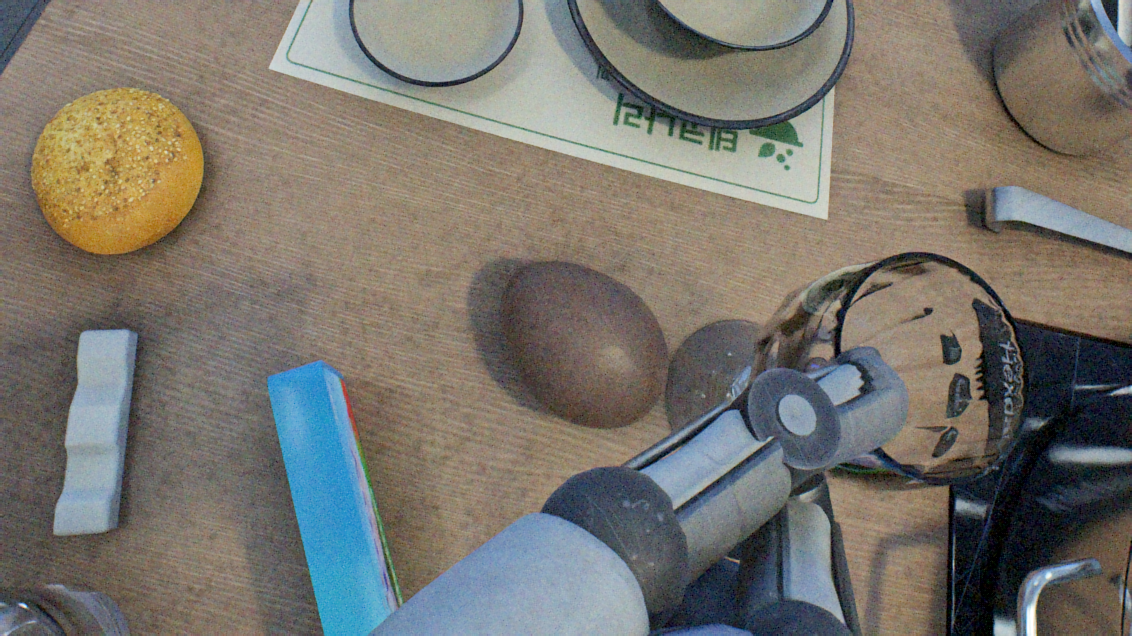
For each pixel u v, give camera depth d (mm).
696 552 80
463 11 400
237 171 342
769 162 398
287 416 232
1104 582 251
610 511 78
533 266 312
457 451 301
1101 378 369
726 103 393
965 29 473
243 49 373
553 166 375
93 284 304
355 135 363
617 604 68
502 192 363
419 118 374
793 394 98
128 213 297
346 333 316
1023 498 320
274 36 380
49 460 268
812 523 97
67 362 286
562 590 67
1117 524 261
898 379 106
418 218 349
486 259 345
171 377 293
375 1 386
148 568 257
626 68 388
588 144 384
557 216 363
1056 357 371
